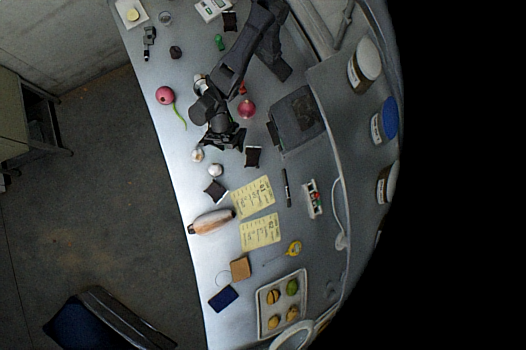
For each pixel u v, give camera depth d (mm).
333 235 624
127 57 2202
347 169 349
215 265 861
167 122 1103
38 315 2083
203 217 887
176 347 1473
